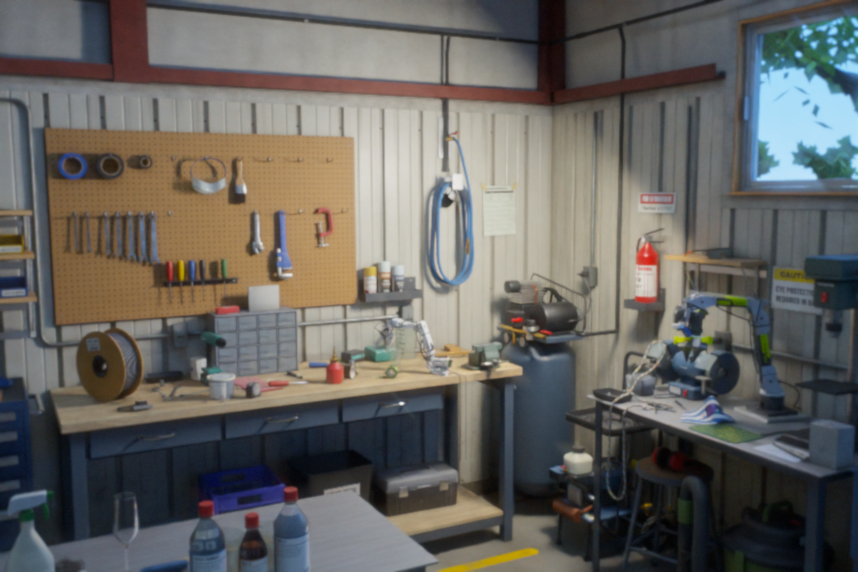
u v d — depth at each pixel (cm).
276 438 426.1
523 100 468.7
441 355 434.7
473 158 464.2
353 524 245.5
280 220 410.5
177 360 398.9
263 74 398.7
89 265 374.2
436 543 421.9
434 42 447.0
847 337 326.6
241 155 401.2
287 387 373.7
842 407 330.2
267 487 378.1
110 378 346.0
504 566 396.0
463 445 479.6
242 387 371.2
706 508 316.2
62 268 369.2
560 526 419.1
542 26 473.1
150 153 381.7
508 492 421.1
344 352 425.4
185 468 405.8
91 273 374.9
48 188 367.4
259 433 357.1
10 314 363.6
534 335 430.8
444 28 449.0
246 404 349.6
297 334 406.2
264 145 405.9
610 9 437.6
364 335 443.6
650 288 409.3
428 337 398.8
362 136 432.0
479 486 487.7
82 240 371.8
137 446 333.8
